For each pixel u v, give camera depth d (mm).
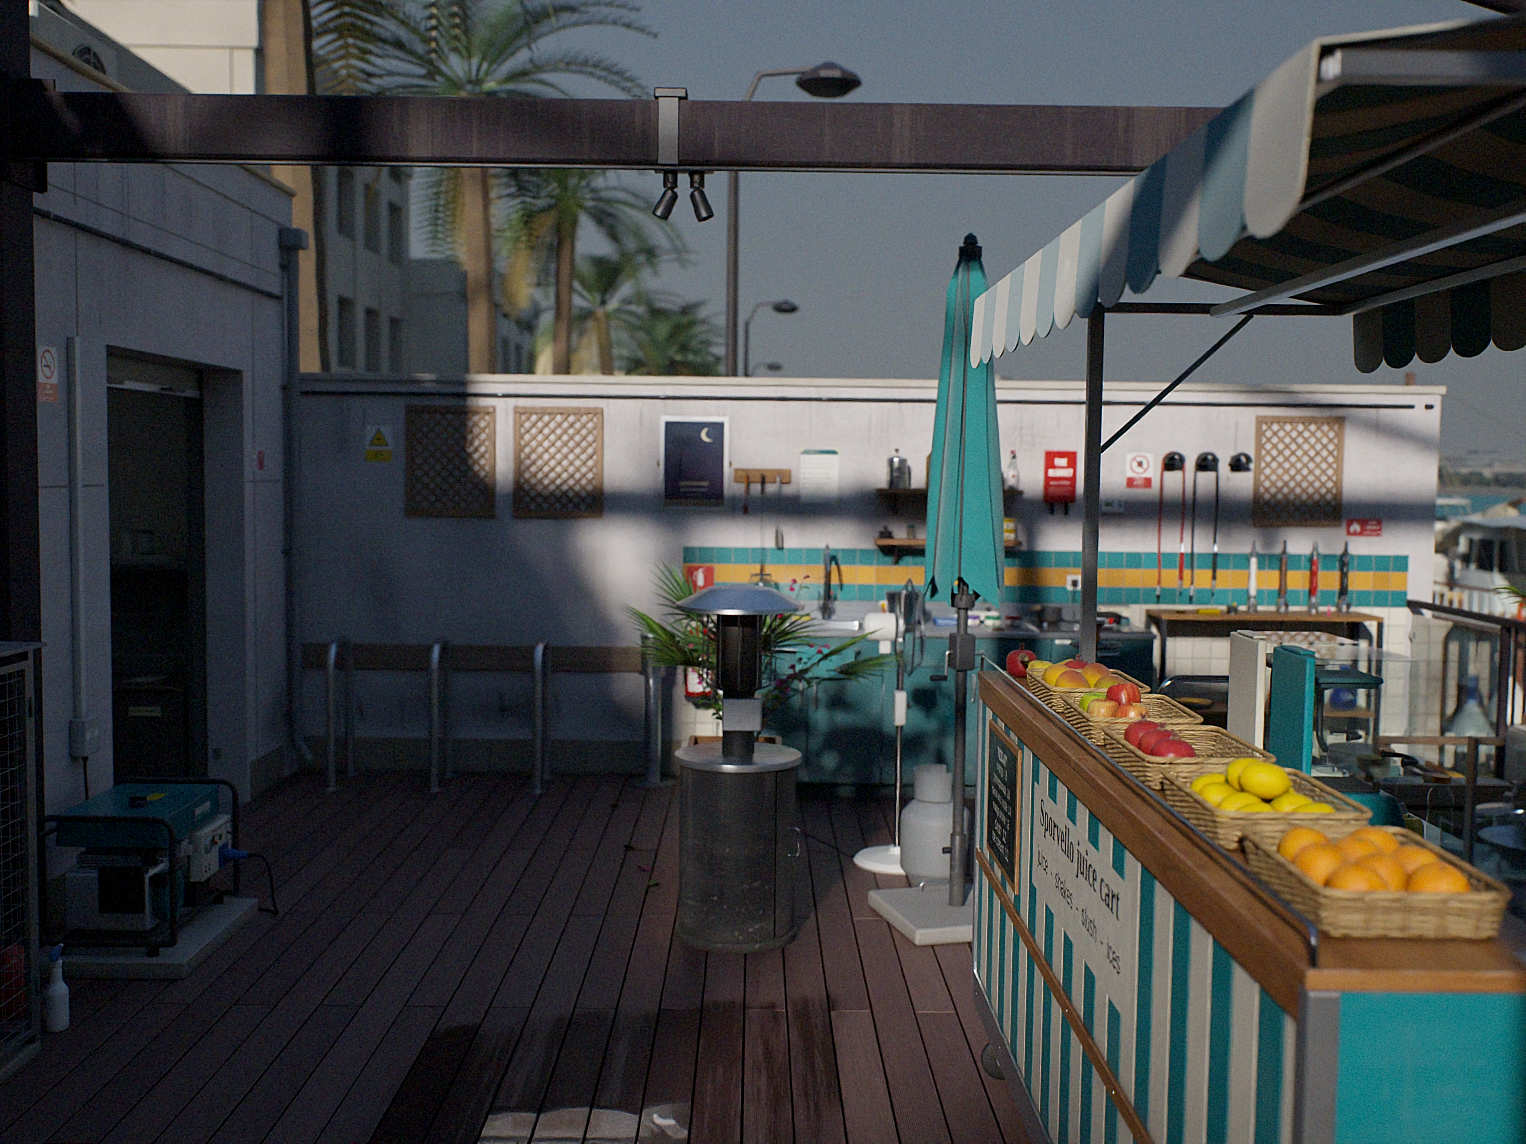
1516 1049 1754
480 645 8432
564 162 4987
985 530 5595
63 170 5573
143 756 7706
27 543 5125
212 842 5469
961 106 4969
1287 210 1728
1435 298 3759
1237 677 3575
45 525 5465
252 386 7693
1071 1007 3050
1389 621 8457
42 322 5424
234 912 5610
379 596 8431
